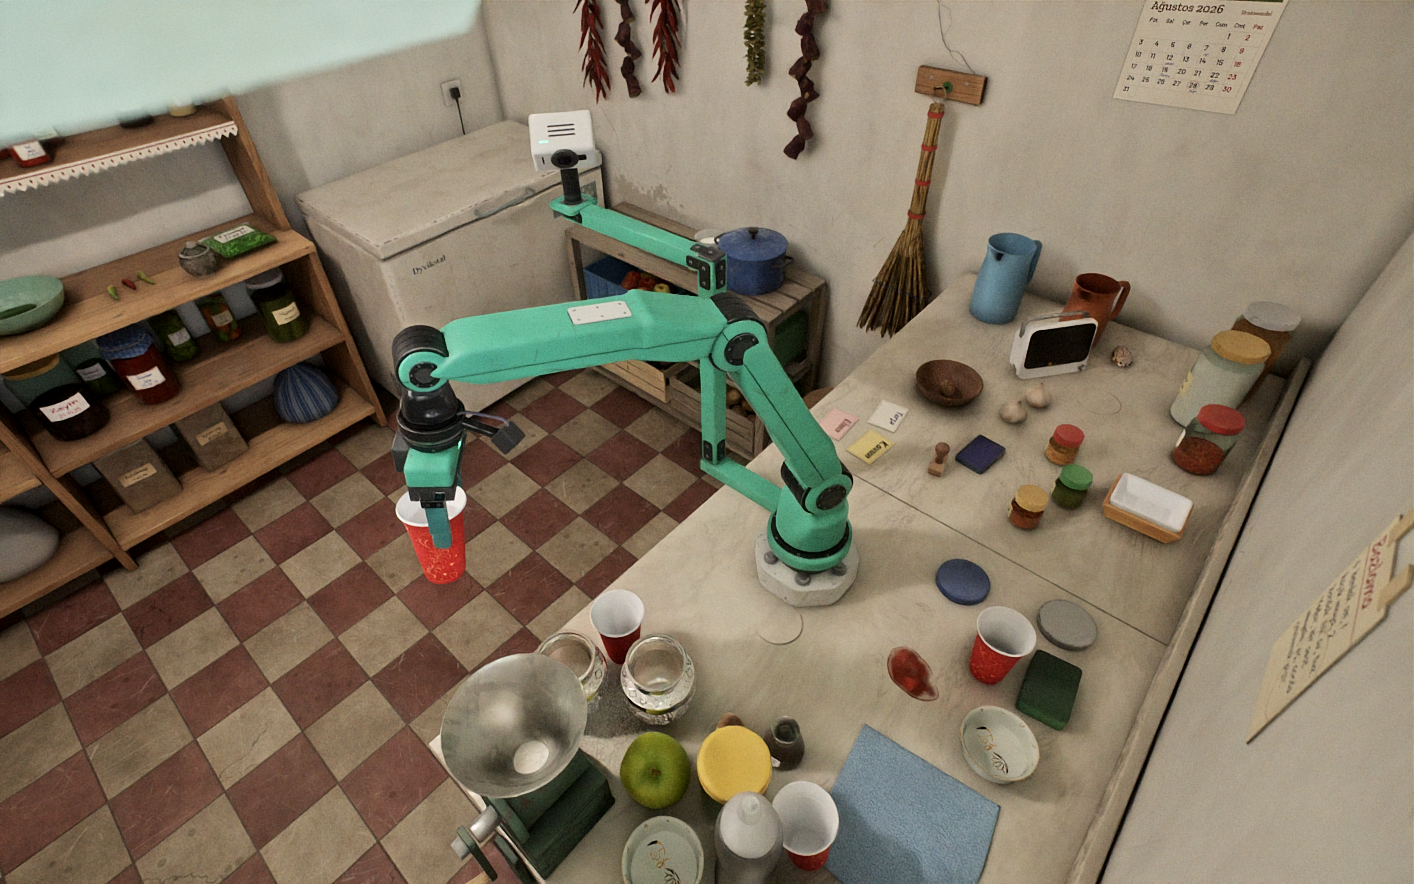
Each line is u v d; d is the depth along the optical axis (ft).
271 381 9.141
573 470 8.526
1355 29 4.047
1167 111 4.780
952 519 4.207
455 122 9.503
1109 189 5.252
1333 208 4.478
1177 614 3.682
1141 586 3.815
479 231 7.975
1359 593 1.804
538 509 8.079
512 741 2.751
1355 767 1.381
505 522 7.951
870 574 3.938
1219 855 1.755
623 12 7.259
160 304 6.679
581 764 2.830
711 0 6.740
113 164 6.395
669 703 3.145
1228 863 1.682
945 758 3.181
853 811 3.023
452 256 7.852
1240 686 2.333
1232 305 5.102
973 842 2.917
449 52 9.034
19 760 6.160
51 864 5.553
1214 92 4.563
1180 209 5.014
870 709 3.363
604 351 2.432
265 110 7.791
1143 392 4.999
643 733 3.316
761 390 2.794
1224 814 1.865
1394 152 4.187
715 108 7.376
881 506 4.303
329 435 8.636
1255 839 1.615
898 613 3.746
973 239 6.181
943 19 5.431
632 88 7.708
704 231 8.068
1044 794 3.055
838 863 2.877
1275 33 4.256
